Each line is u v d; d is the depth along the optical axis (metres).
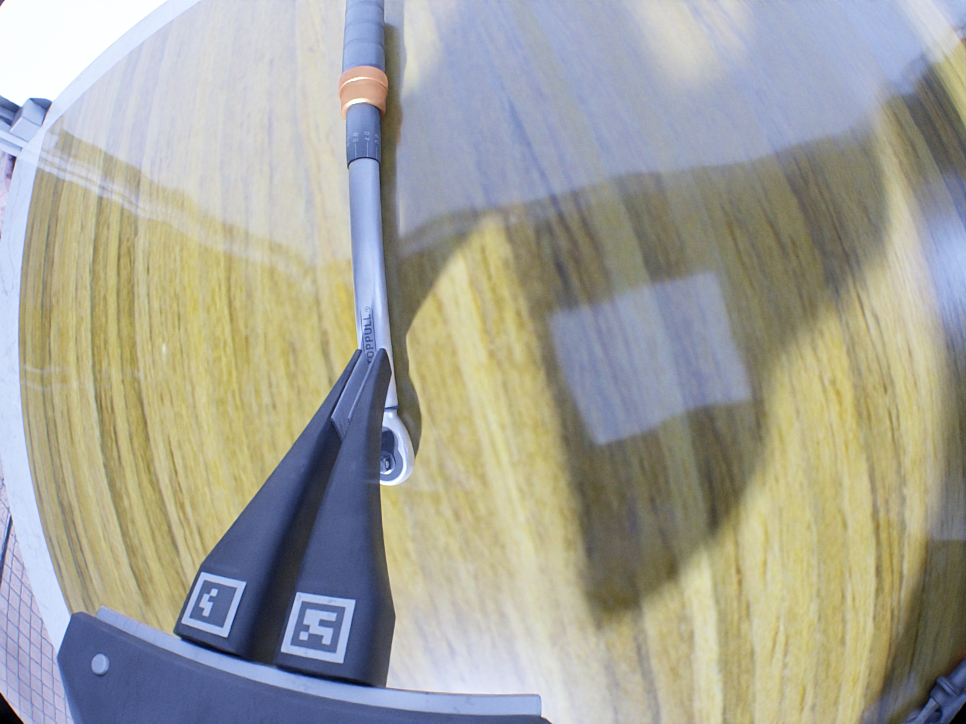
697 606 0.170
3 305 0.269
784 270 0.178
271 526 0.102
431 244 0.202
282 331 0.209
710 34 0.193
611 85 0.198
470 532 0.188
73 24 0.224
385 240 0.205
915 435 0.158
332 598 0.084
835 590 0.158
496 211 0.199
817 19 0.184
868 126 0.175
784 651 0.159
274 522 0.103
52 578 0.230
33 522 0.238
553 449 0.187
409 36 0.217
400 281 0.202
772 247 0.180
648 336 0.185
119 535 0.217
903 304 0.166
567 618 0.178
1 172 0.545
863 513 0.160
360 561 0.093
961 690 0.106
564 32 0.204
